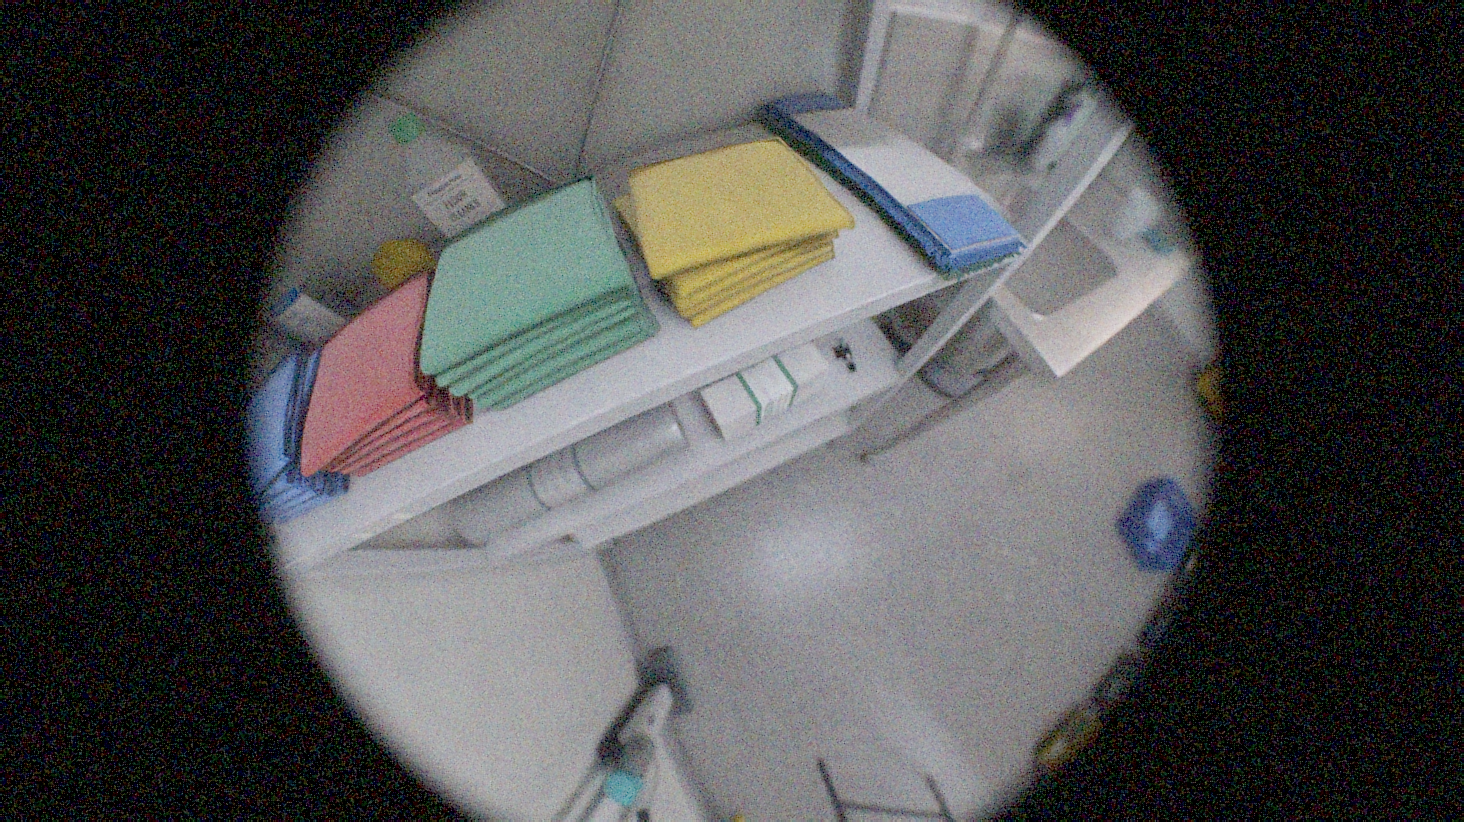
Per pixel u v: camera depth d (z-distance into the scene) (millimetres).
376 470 220
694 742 845
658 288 274
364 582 305
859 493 1165
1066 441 1166
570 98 300
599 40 255
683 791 698
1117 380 1262
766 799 744
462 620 442
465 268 191
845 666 924
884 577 1035
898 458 1207
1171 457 1055
